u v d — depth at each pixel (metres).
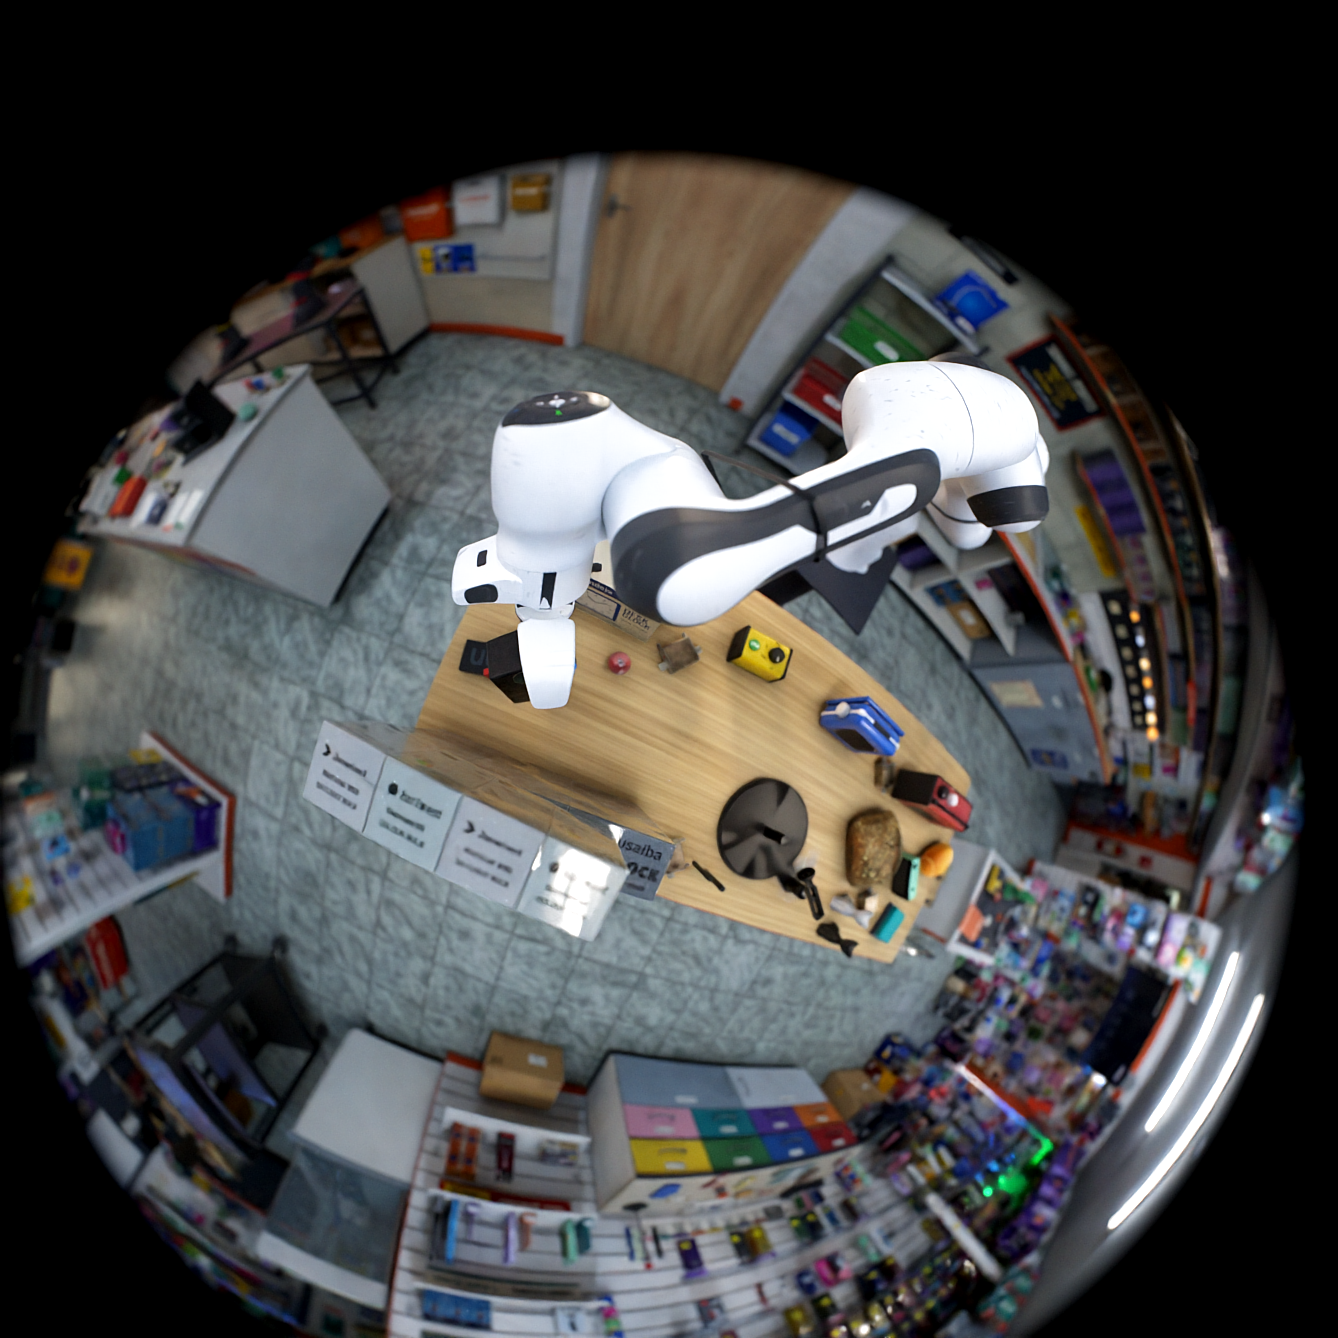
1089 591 0.843
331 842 1.295
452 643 0.510
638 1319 0.459
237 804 1.118
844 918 0.777
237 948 1.199
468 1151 0.968
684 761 0.627
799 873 0.623
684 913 1.709
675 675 0.596
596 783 0.603
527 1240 0.668
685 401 1.206
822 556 0.195
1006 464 0.116
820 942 0.774
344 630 1.145
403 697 1.275
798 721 0.658
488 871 0.236
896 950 0.856
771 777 0.667
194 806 0.829
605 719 0.587
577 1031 1.722
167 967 0.988
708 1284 0.671
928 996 2.439
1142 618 0.592
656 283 0.518
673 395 1.185
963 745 1.966
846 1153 1.293
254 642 1.004
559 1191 1.049
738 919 0.709
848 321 0.428
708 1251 0.867
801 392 0.810
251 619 0.969
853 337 0.469
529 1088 1.447
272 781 1.166
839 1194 1.276
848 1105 1.980
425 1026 1.543
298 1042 1.199
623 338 0.922
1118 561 0.528
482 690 0.537
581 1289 0.566
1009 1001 1.965
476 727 0.545
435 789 0.218
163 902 0.967
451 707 0.530
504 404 1.037
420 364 0.802
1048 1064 1.777
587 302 0.664
